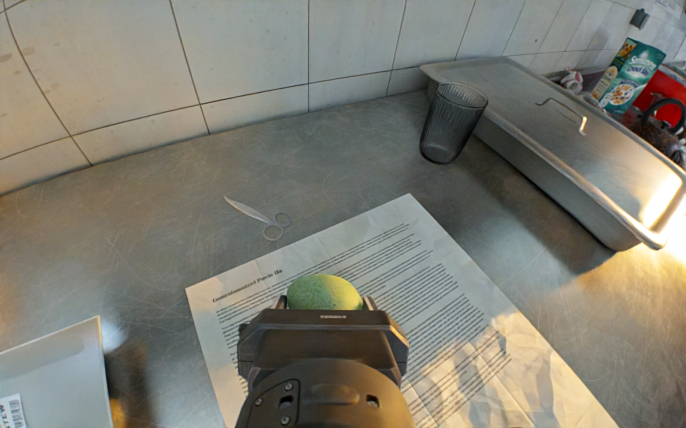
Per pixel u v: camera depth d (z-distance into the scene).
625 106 1.012
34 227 0.316
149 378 0.231
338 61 0.513
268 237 0.341
